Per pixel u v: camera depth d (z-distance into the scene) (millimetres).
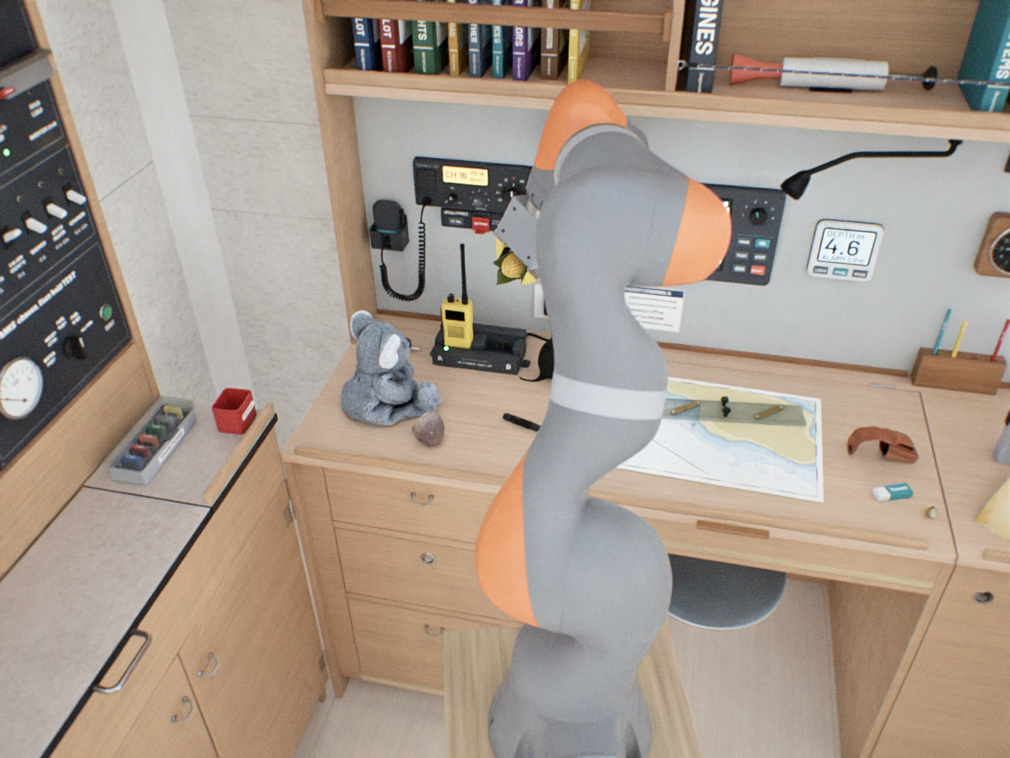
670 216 971
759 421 1702
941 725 1724
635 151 1122
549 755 1148
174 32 1864
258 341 2336
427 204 1789
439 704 2114
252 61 1864
